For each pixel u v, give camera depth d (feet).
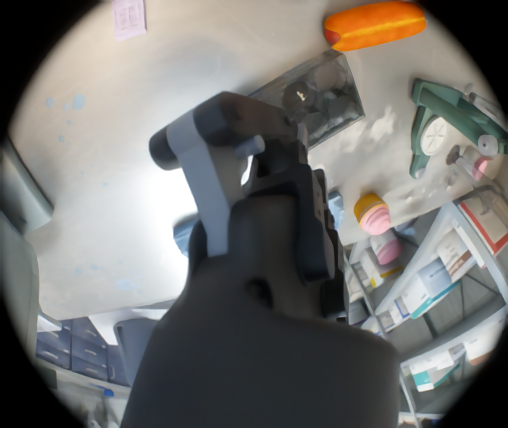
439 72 0.726
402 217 1.536
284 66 0.658
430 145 0.953
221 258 0.173
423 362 2.661
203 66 0.600
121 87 0.559
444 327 3.152
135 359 1.773
